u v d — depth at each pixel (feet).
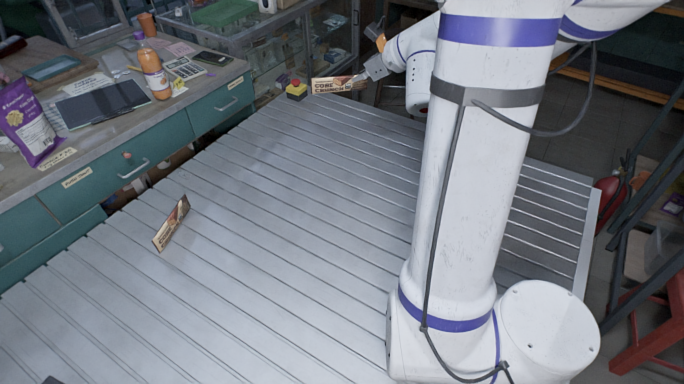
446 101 1.407
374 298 3.146
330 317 3.025
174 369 2.738
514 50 1.226
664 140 8.671
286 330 2.947
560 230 3.672
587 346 1.887
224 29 6.377
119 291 3.187
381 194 4.016
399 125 4.920
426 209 1.672
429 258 1.603
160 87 4.097
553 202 3.940
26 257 3.498
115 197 5.255
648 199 5.534
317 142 4.657
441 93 1.411
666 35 9.993
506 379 1.992
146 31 5.419
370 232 3.647
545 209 3.869
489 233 1.609
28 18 10.716
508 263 3.398
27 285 3.268
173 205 3.894
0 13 10.117
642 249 5.766
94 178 3.764
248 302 3.117
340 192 4.036
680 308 4.194
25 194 3.269
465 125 1.386
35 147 3.388
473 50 1.265
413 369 1.993
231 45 5.033
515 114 1.342
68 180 3.552
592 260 6.315
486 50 1.244
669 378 4.980
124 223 3.719
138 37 3.743
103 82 4.545
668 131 8.923
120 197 5.313
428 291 1.689
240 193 4.021
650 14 9.889
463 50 1.287
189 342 2.917
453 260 1.678
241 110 5.633
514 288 2.123
